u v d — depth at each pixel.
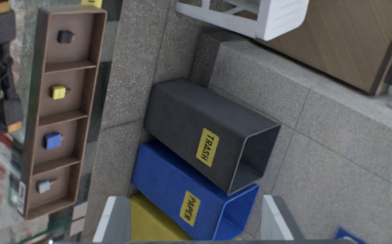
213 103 2.152
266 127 2.033
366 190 1.943
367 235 1.975
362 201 1.962
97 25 0.520
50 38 0.492
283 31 1.951
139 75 2.119
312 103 2.026
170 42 2.176
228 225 2.360
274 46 2.321
